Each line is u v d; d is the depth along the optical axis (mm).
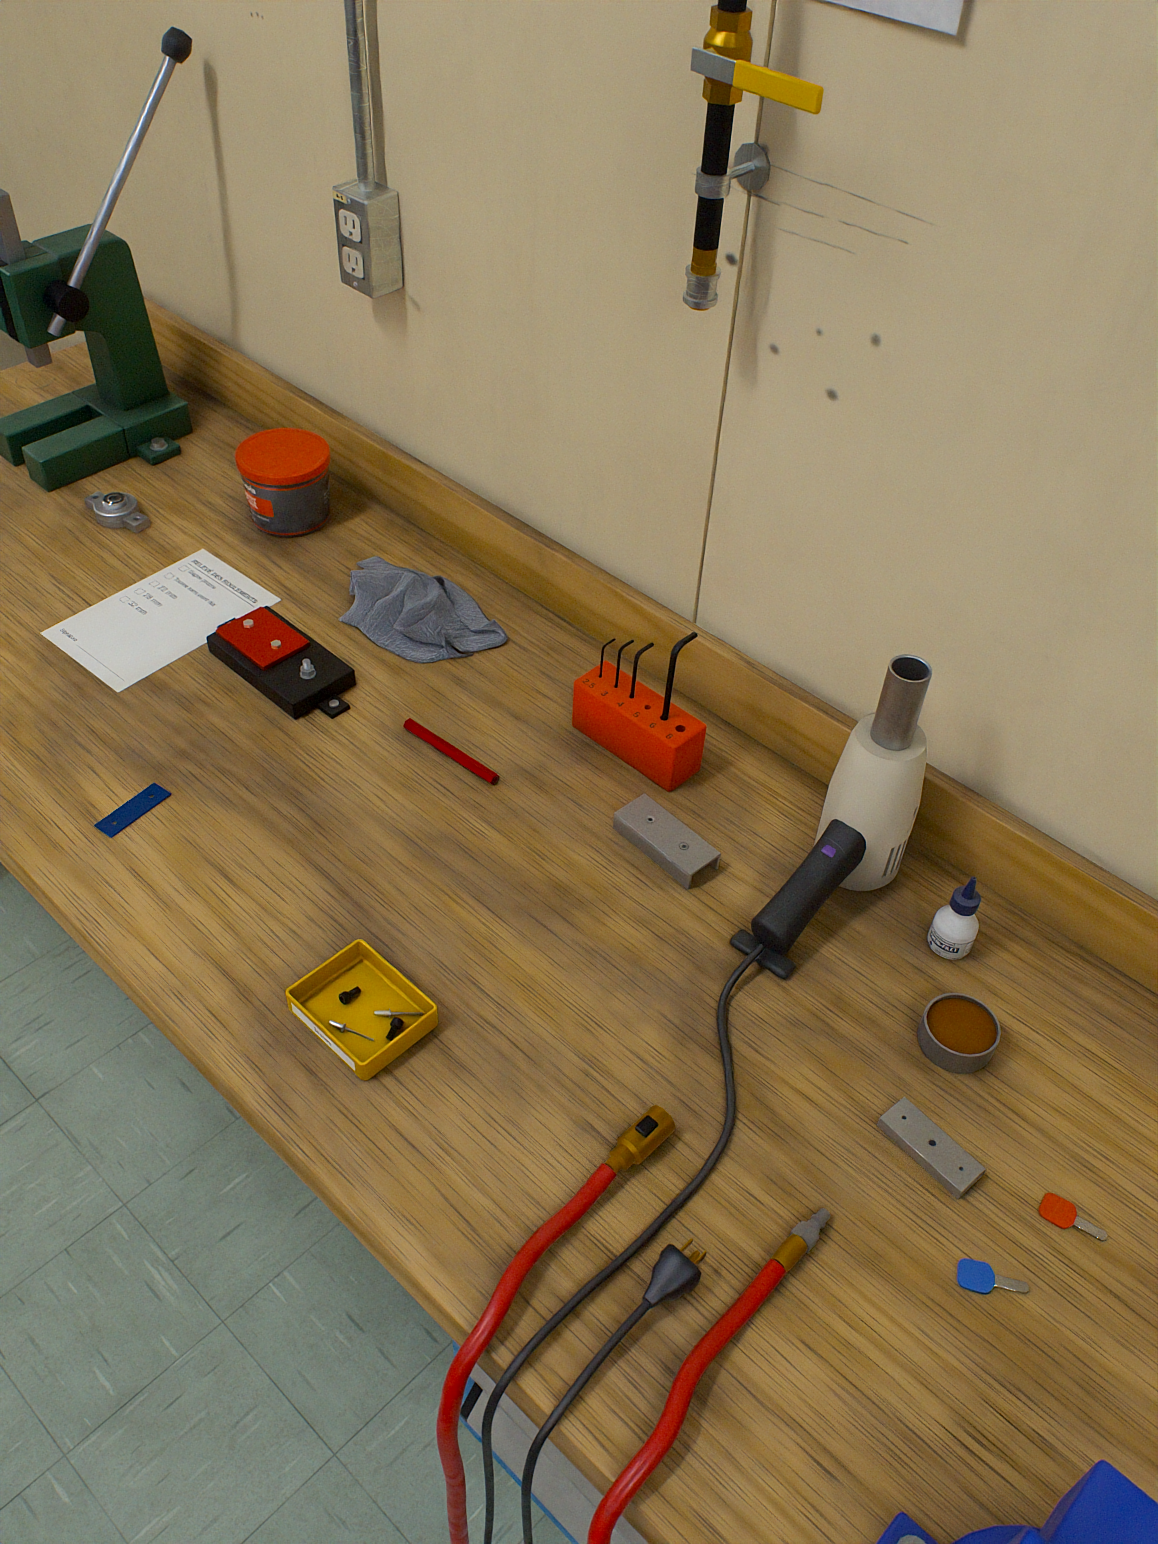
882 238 987
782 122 997
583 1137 1003
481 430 1451
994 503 1034
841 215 1002
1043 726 1110
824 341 1071
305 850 1198
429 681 1371
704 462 1235
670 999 1097
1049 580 1034
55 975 2055
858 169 973
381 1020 1067
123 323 1578
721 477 1229
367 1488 1552
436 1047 1055
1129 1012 1106
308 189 1453
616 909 1163
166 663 1374
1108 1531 719
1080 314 909
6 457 1629
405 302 1432
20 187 1940
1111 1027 1094
